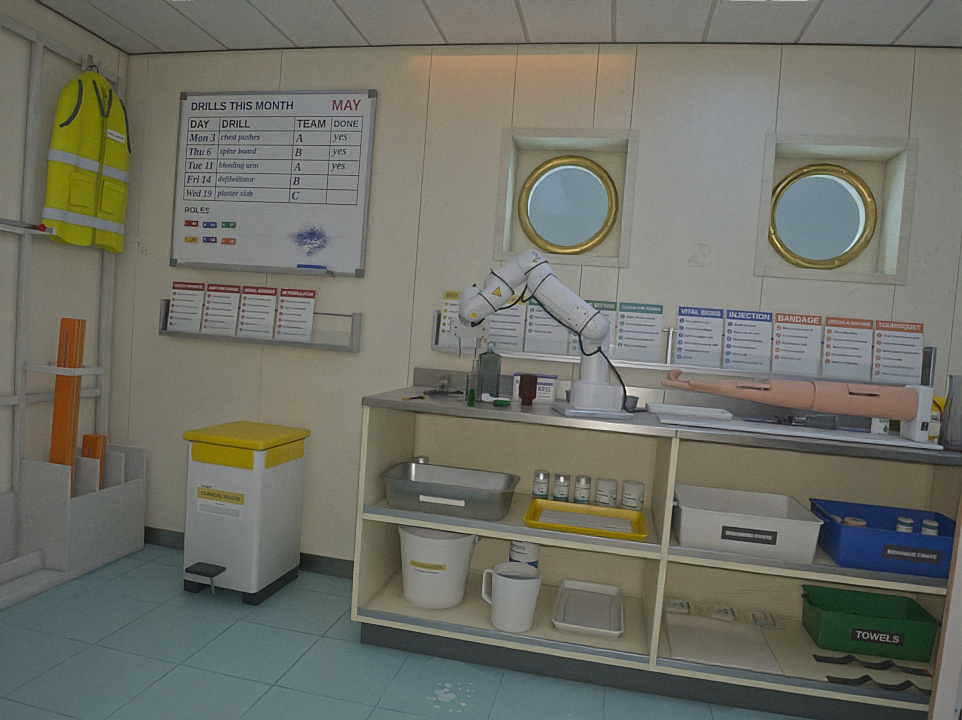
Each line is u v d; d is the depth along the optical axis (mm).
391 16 2073
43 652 1704
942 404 1821
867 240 2134
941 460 1547
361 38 2251
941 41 1908
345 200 2339
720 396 2105
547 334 2190
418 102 2286
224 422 2493
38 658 1672
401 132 2303
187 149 2461
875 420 1816
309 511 2436
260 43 2347
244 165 2415
